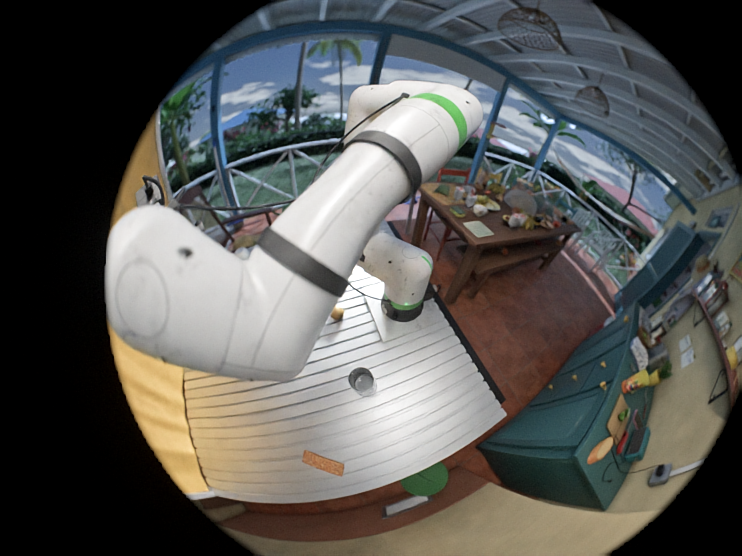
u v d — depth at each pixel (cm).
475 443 92.9
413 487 51.9
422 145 17.1
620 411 36.4
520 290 197.6
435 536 21.1
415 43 91.2
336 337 55.0
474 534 18.5
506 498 32.9
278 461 23.4
